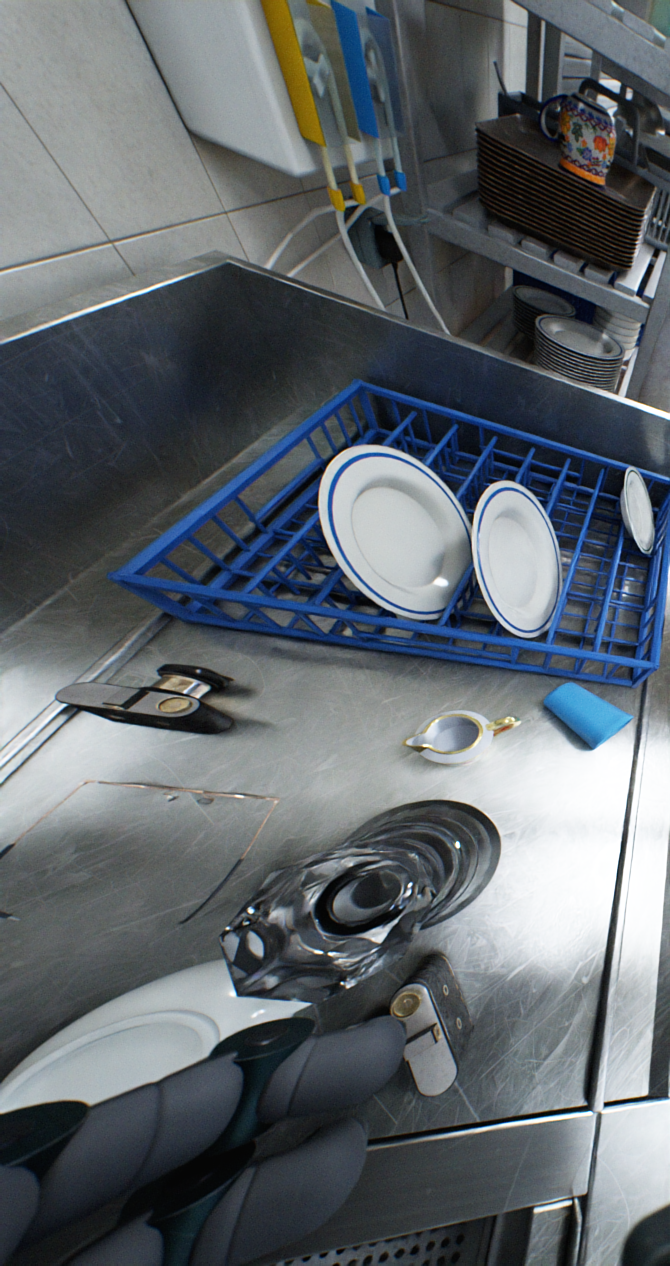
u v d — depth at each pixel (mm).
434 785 420
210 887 329
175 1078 64
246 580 463
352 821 381
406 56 576
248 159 495
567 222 761
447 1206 288
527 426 637
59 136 346
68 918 297
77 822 323
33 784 325
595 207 739
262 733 394
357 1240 269
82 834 320
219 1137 64
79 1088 224
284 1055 72
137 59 377
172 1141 59
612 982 373
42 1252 233
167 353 428
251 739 388
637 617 632
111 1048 235
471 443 672
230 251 506
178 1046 243
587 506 729
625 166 924
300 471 564
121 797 338
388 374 570
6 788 319
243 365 514
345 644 458
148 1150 57
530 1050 341
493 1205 295
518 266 787
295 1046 73
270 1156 66
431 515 478
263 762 382
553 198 730
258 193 518
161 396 434
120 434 408
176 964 302
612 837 451
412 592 445
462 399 600
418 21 689
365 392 579
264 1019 266
